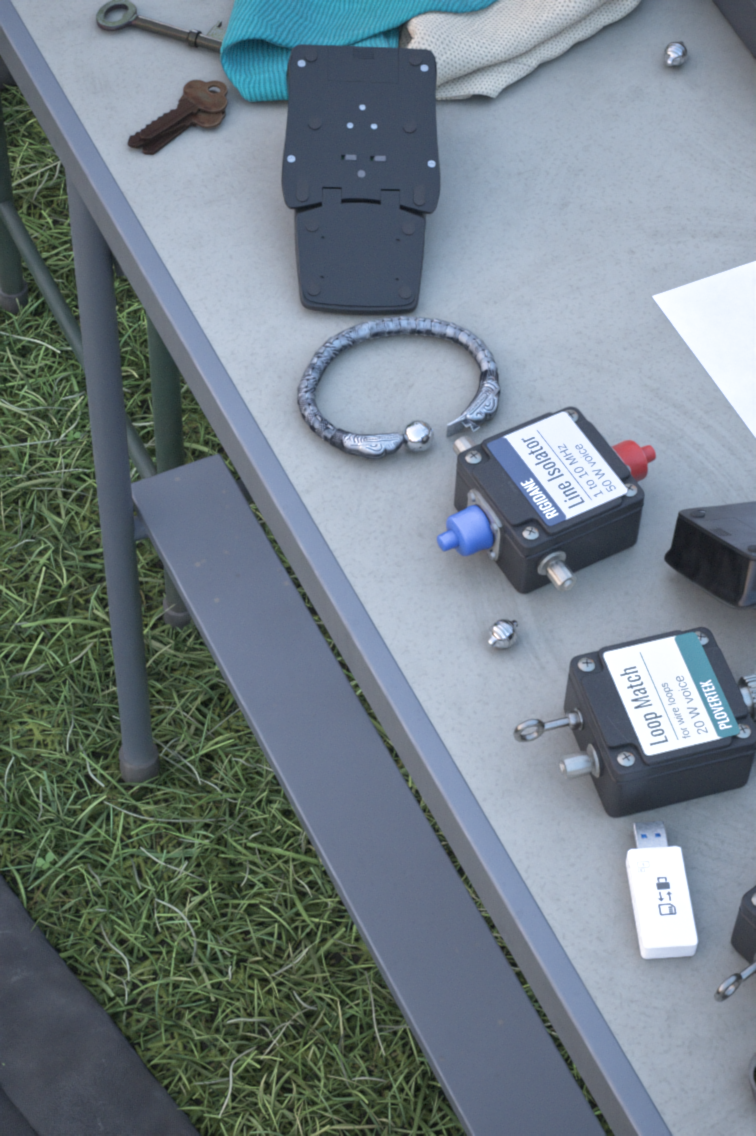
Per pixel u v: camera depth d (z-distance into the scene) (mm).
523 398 1127
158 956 1763
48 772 1844
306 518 1082
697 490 1097
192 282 1165
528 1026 1404
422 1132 1681
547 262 1178
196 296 1160
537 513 1042
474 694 1029
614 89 1252
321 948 1745
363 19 1258
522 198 1204
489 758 1010
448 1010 1409
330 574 1064
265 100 1235
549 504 1045
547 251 1183
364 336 1138
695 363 1142
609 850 986
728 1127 916
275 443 1107
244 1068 1708
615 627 1051
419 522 1083
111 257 1433
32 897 1789
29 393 2075
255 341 1144
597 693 988
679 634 1006
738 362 1143
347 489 1093
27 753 1862
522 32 1247
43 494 2011
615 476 1055
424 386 1130
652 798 989
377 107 1182
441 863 1467
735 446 1113
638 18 1285
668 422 1120
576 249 1184
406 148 1176
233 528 1613
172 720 1866
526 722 992
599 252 1183
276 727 1521
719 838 990
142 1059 1715
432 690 1030
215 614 1571
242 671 1546
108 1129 1663
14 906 1764
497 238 1187
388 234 1162
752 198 1207
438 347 1144
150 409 2068
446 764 1007
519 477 1053
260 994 1734
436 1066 1389
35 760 1859
